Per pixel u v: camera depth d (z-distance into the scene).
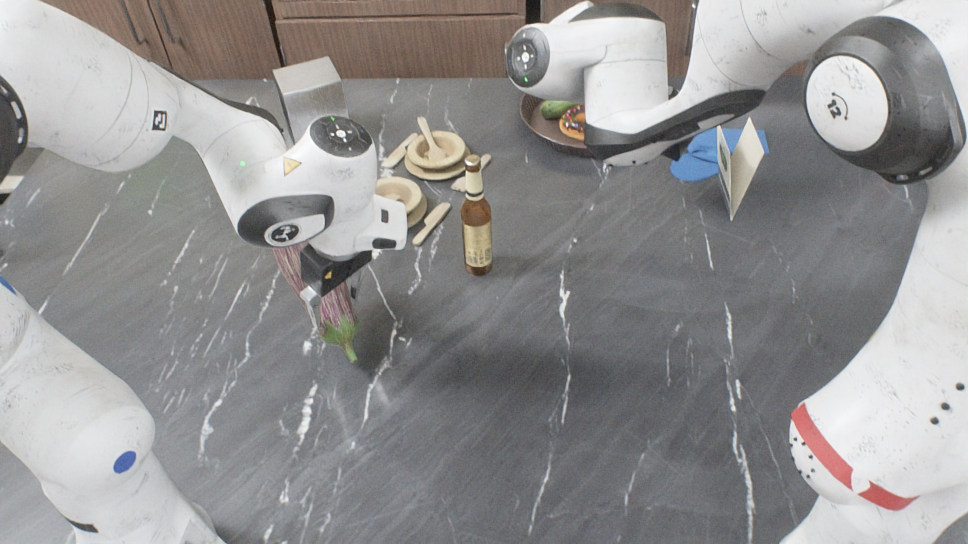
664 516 1.024
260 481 1.090
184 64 2.172
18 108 0.600
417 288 1.337
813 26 0.625
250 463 1.112
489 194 1.504
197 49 2.136
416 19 1.931
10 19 0.588
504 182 1.527
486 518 1.035
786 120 1.624
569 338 1.243
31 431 0.714
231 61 2.156
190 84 0.844
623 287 1.315
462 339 1.253
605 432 1.118
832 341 1.213
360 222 0.970
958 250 0.569
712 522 1.015
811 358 1.192
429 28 1.942
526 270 1.355
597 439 1.111
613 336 1.242
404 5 1.924
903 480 0.662
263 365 1.236
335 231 0.964
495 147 1.609
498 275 1.350
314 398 1.186
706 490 1.047
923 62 0.515
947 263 0.581
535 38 0.902
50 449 0.707
